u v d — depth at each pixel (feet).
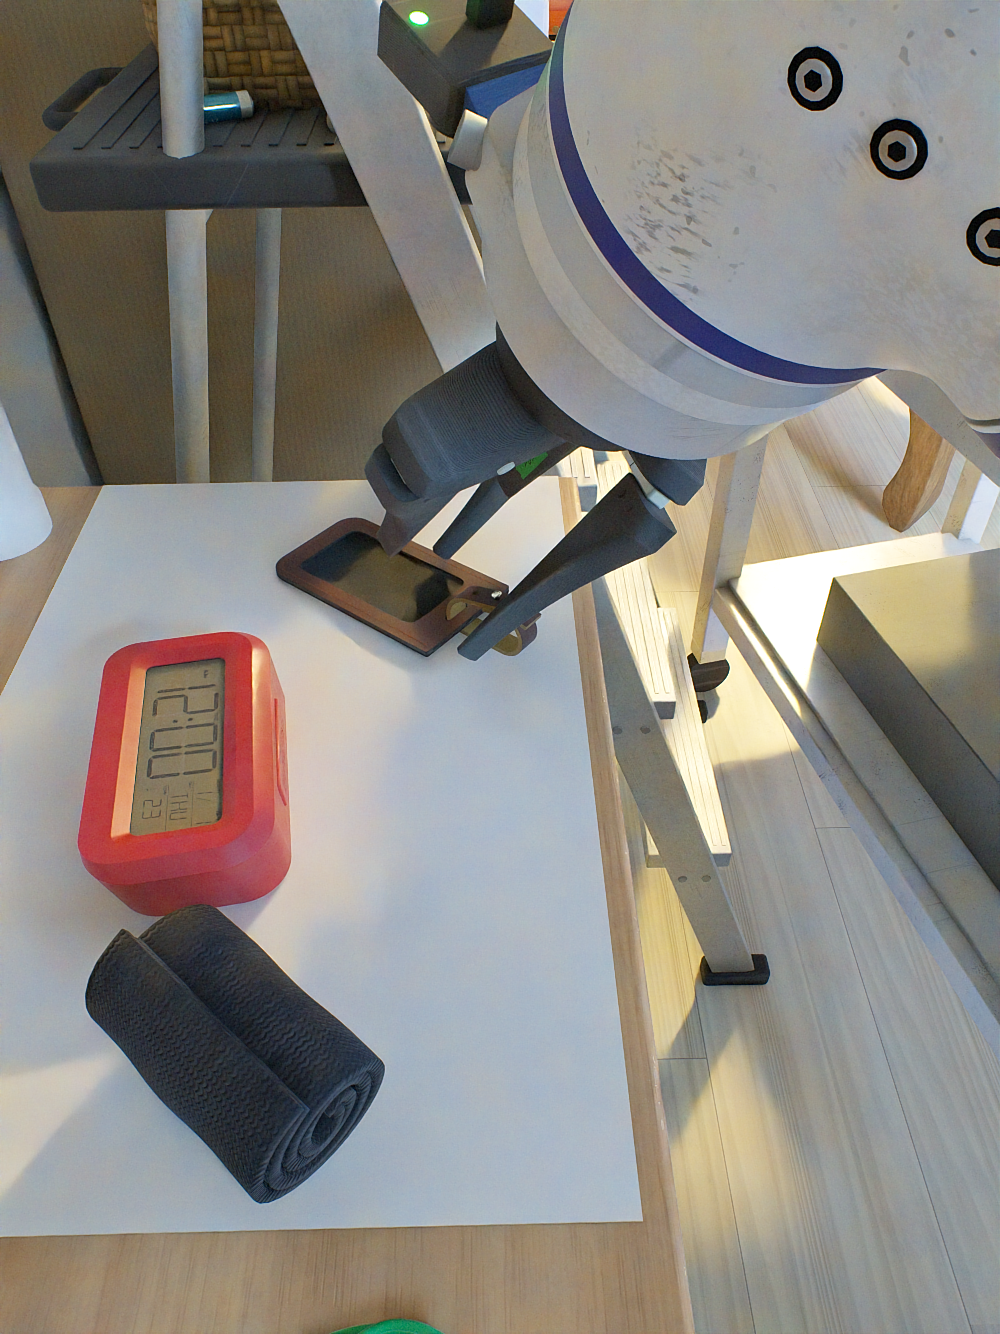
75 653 1.635
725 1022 3.657
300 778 1.434
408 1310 0.954
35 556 1.837
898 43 0.419
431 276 1.936
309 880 1.306
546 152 0.640
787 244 0.532
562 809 1.387
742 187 0.517
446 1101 1.094
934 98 0.428
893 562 4.471
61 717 1.529
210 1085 0.960
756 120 0.486
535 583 1.455
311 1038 1.005
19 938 1.249
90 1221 1.010
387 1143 1.062
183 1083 0.974
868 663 3.727
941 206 0.457
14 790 1.424
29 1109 1.093
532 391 0.882
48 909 1.279
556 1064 1.123
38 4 3.052
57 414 3.929
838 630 3.899
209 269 3.604
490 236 0.744
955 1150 3.321
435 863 1.323
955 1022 3.647
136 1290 0.969
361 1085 1.030
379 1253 0.990
